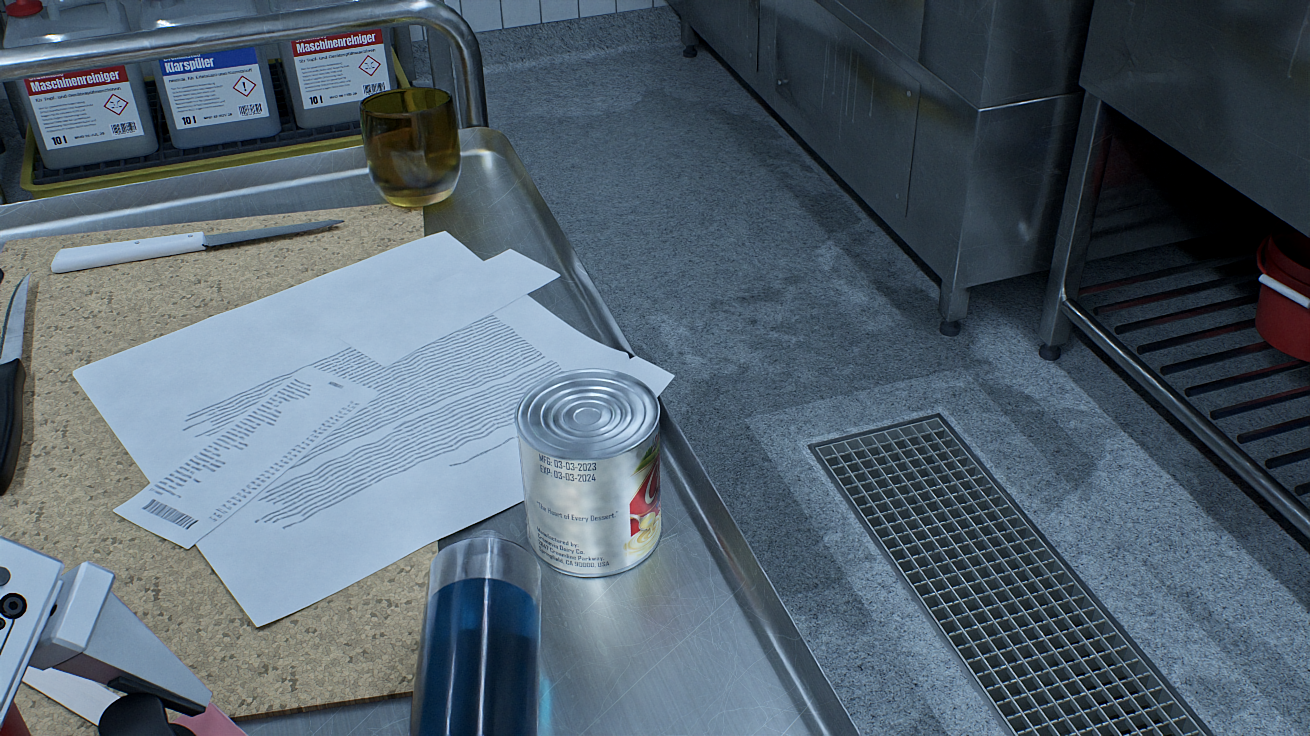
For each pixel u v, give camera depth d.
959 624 1.769
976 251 2.148
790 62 2.630
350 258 0.998
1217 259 2.270
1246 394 2.179
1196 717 1.634
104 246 0.994
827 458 2.063
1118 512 1.946
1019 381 2.219
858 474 2.035
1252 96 1.636
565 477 0.677
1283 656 1.713
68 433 0.825
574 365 0.879
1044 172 2.099
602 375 0.728
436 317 0.928
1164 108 1.801
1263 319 2.053
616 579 0.718
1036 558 1.870
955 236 2.133
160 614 0.696
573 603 0.704
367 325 0.918
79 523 0.756
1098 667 1.739
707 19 3.048
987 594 1.816
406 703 0.649
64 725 0.636
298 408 0.840
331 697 0.648
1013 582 1.865
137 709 0.417
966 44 1.975
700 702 0.647
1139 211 2.224
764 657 0.670
